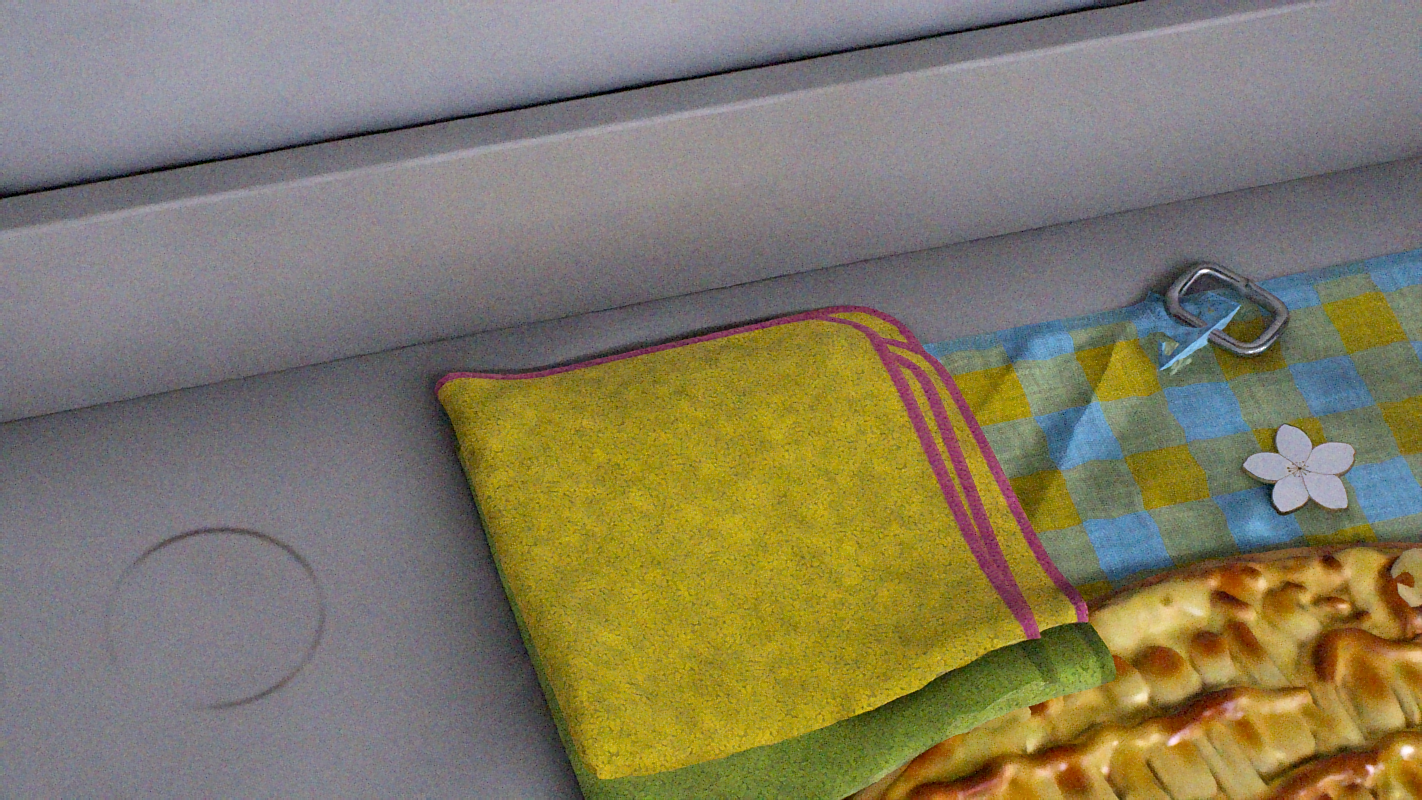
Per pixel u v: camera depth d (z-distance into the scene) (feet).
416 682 2.575
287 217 2.612
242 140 2.605
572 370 2.772
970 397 2.796
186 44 2.494
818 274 2.887
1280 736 2.527
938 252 2.912
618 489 2.638
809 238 2.844
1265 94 2.865
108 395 2.736
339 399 2.765
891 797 2.475
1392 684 2.569
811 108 2.694
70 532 2.657
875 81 2.692
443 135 2.623
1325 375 2.832
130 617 2.603
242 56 2.524
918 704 2.495
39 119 2.516
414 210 2.652
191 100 2.548
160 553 2.647
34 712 2.539
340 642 2.597
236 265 2.644
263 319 2.713
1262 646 2.600
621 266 2.797
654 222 2.759
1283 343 2.853
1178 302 2.858
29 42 2.443
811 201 2.800
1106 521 2.712
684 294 2.863
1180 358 2.818
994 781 2.476
